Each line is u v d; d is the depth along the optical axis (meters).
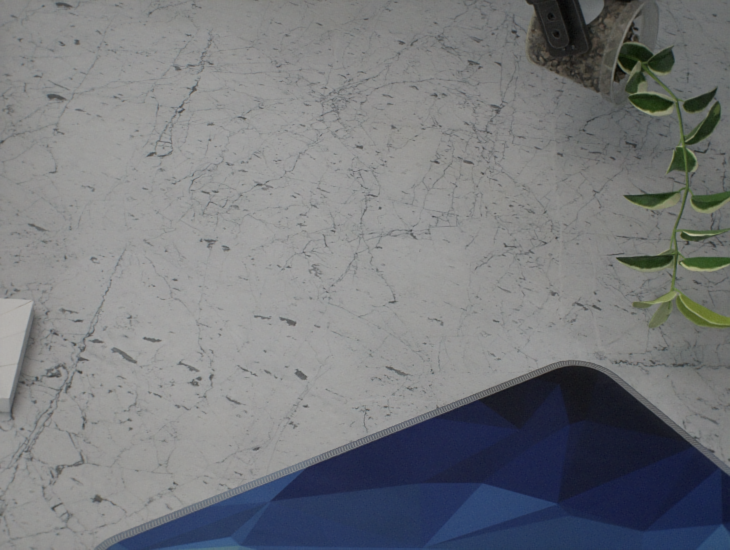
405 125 1.064
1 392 0.777
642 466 0.785
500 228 0.965
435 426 0.797
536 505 0.754
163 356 0.829
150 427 0.780
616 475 0.778
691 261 0.879
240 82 1.095
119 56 1.111
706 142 1.082
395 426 0.794
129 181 0.972
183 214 0.946
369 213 0.966
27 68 1.084
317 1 1.218
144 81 1.083
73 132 1.016
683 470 0.786
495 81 1.131
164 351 0.833
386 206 0.975
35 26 1.139
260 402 0.804
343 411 0.804
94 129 1.022
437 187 1.000
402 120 1.070
